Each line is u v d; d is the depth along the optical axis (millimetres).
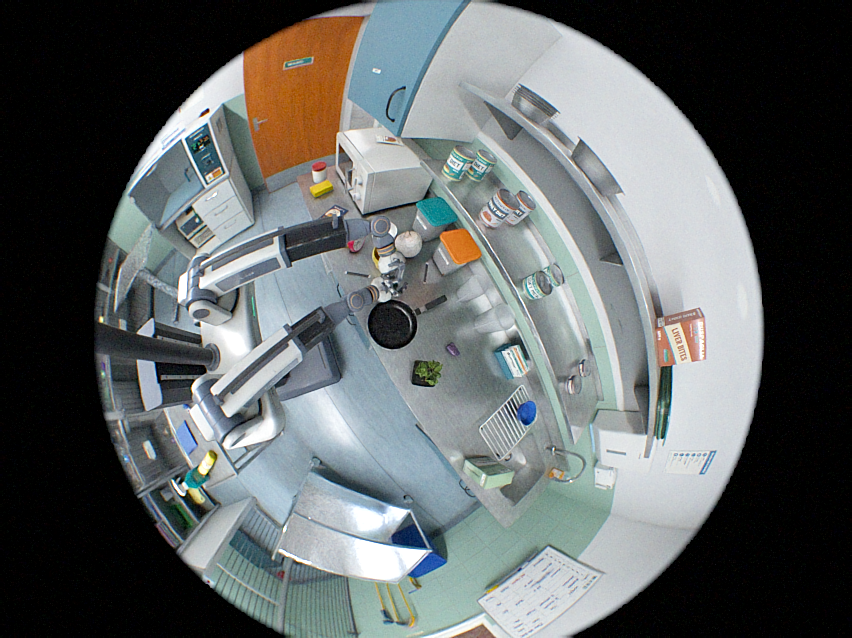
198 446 364
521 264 526
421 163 492
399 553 666
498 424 865
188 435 338
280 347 356
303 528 533
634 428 381
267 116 485
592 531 540
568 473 955
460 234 756
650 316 215
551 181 411
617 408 524
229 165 557
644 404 337
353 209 789
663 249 211
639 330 376
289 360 378
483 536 1124
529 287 484
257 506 842
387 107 281
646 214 213
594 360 581
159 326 142
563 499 1054
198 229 770
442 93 253
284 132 790
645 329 219
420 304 826
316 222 366
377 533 1048
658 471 275
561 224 477
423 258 869
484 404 854
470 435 805
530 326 513
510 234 537
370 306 752
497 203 422
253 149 761
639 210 227
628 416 448
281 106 481
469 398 833
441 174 491
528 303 505
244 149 673
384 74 203
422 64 138
